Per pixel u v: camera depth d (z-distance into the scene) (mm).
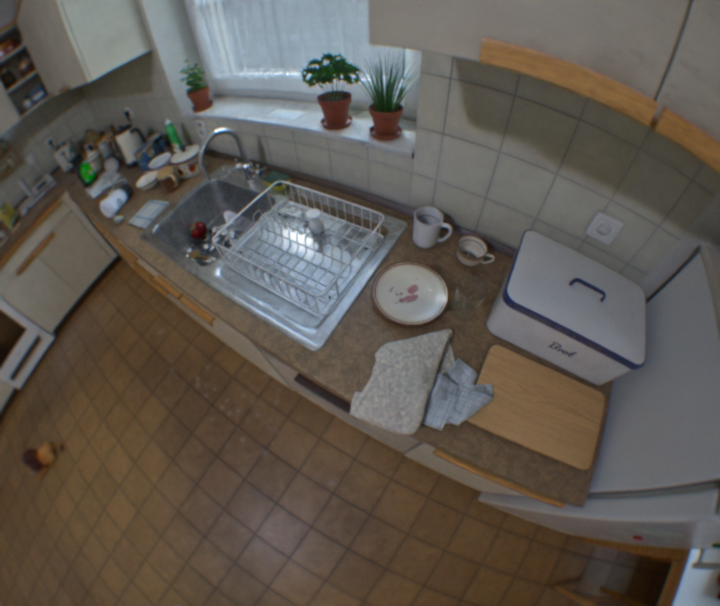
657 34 131
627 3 129
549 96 472
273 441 1358
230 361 1604
